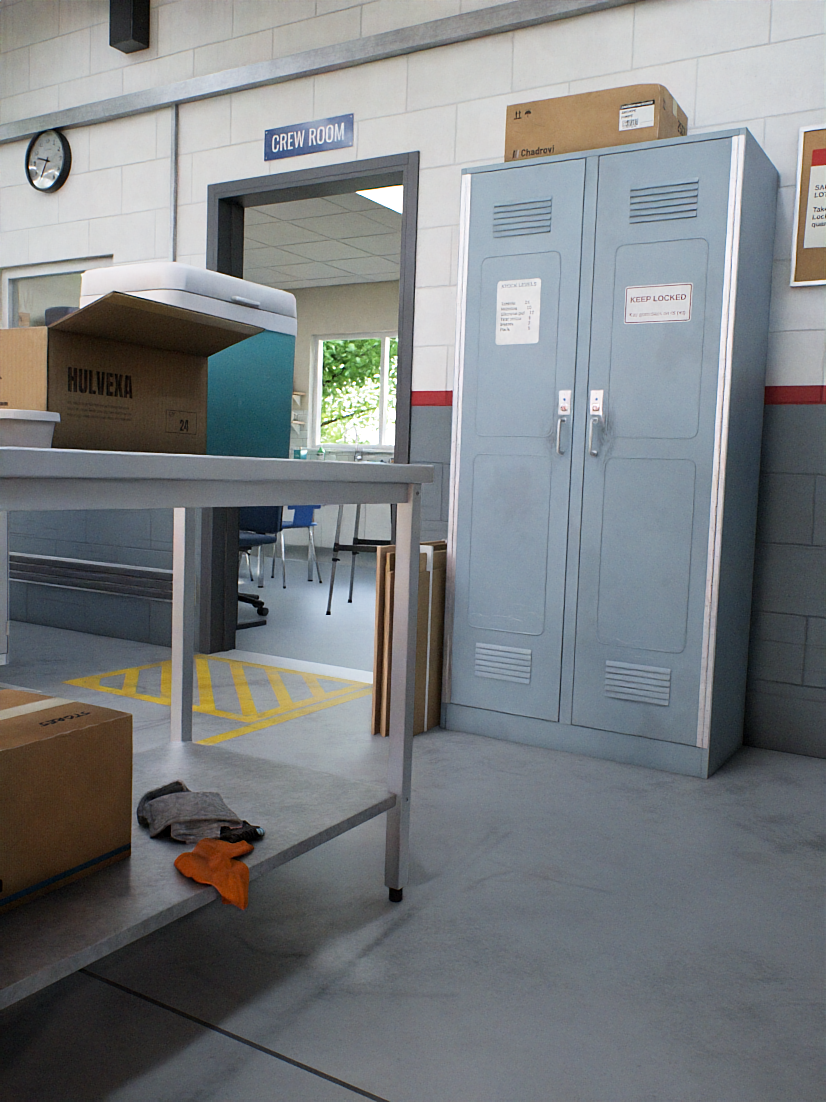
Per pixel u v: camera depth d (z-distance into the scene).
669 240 2.819
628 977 1.699
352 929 1.840
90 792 1.498
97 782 1.510
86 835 1.498
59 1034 1.472
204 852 1.572
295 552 9.011
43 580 4.978
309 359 9.459
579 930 1.869
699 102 3.195
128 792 1.573
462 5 3.623
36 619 5.068
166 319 1.327
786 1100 1.376
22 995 1.203
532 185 3.032
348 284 9.179
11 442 1.146
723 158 2.731
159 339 1.394
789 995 1.658
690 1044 1.504
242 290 1.837
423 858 2.189
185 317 1.337
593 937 1.842
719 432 2.770
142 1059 1.418
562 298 3.000
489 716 3.208
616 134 2.952
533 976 1.691
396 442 3.854
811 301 3.048
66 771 1.453
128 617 4.710
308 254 7.966
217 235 4.283
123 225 4.596
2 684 3.709
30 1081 1.359
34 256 4.935
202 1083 1.368
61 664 4.109
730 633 2.960
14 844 1.377
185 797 1.757
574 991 1.647
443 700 3.290
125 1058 1.419
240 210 4.395
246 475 1.444
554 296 3.013
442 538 3.780
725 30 3.141
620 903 1.994
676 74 3.229
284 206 6.518
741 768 2.963
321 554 8.857
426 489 3.807
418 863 2.160
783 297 3.090
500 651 3.171
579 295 2.976
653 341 2.859
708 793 2.715
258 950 1.748
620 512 2.937
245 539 5.515
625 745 2.970
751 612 3.189
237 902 1.508
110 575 4.732
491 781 2.753
